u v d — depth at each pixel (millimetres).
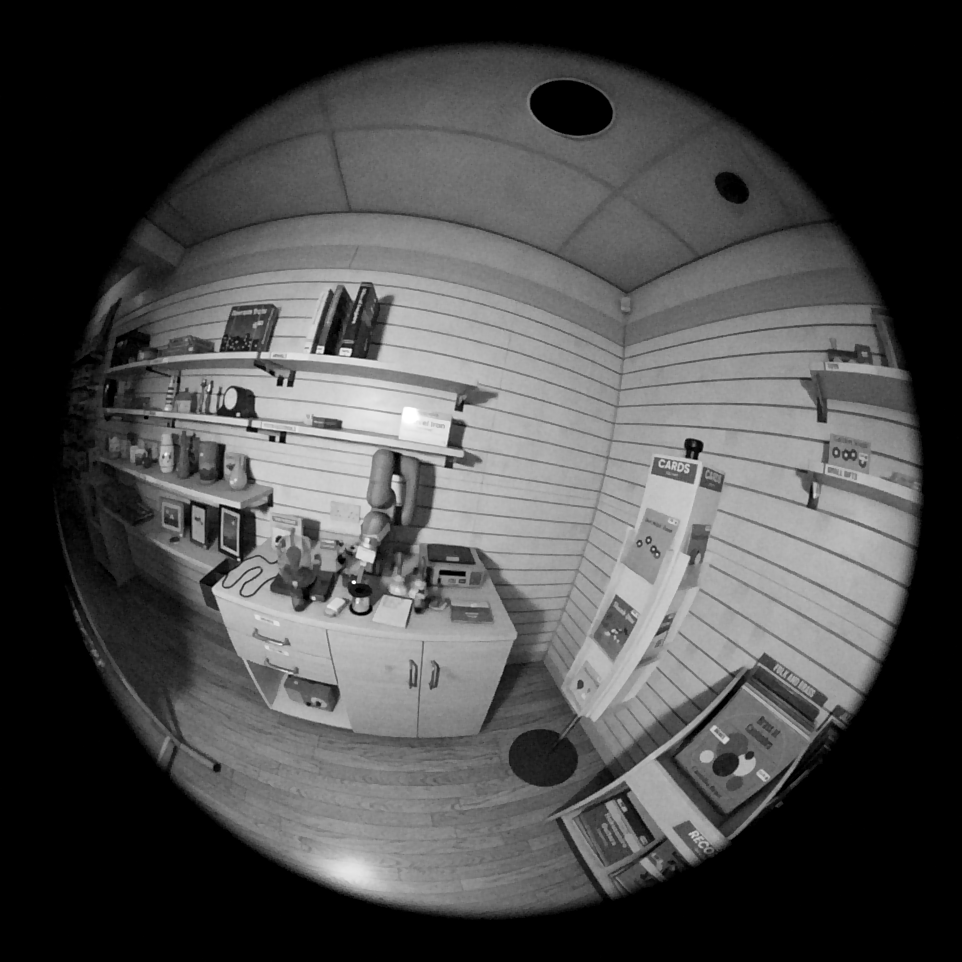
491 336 1093
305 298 829
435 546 1105
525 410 1203
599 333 1209
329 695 772
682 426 900
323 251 774
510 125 290
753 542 530
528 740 900
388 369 786
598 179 477
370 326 875
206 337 674
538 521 1335
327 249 777
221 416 665
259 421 704
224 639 851
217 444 749
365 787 474
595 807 397
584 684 669
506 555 1327
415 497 948
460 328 1052
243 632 522
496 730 970
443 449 906
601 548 1306
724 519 660
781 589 384
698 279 711
